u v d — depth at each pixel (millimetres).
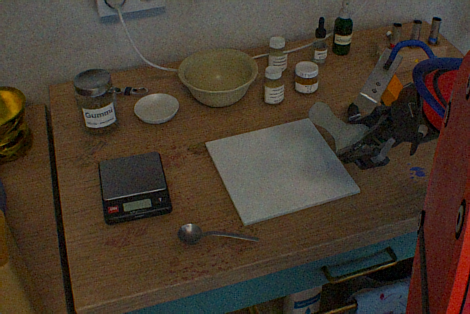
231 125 1052
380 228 875
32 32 1070
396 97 696
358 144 754
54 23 1075
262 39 1275
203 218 879
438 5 1391
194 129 1040
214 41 1234
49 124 1213
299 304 1374
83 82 969
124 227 859
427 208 228
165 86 1140
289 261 843
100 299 760
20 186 972
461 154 162
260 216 875
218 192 922
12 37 1060
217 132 1036
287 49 1258
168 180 939
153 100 1087
